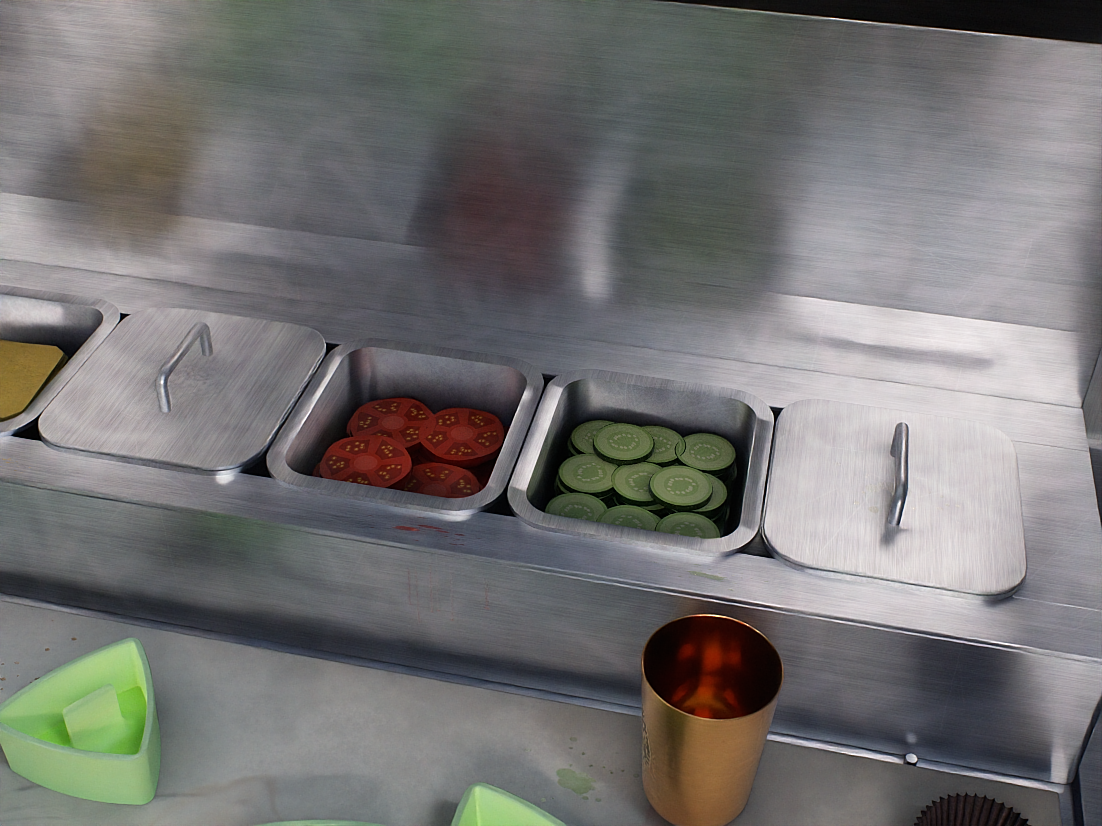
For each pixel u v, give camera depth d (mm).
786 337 988
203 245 1051
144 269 1077
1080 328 928
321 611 895
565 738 850
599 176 922
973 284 920
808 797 819
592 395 987
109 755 777
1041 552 848
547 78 874
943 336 960
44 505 891
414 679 886
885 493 880
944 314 944
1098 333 927
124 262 1077
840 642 813
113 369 970
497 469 895
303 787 816
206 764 828
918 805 816
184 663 893
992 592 810
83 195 1039
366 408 998
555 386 971
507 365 990
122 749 827
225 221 1033
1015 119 824
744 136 874
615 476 933
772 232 925
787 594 814
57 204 1057
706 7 749
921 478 893
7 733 789
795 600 810
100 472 890
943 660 804
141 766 783
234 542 874
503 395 1004
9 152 1023
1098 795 839
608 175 919
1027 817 811
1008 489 886
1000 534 850
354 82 909
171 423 922
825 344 985
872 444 920
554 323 1024
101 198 1037
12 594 955
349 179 971
